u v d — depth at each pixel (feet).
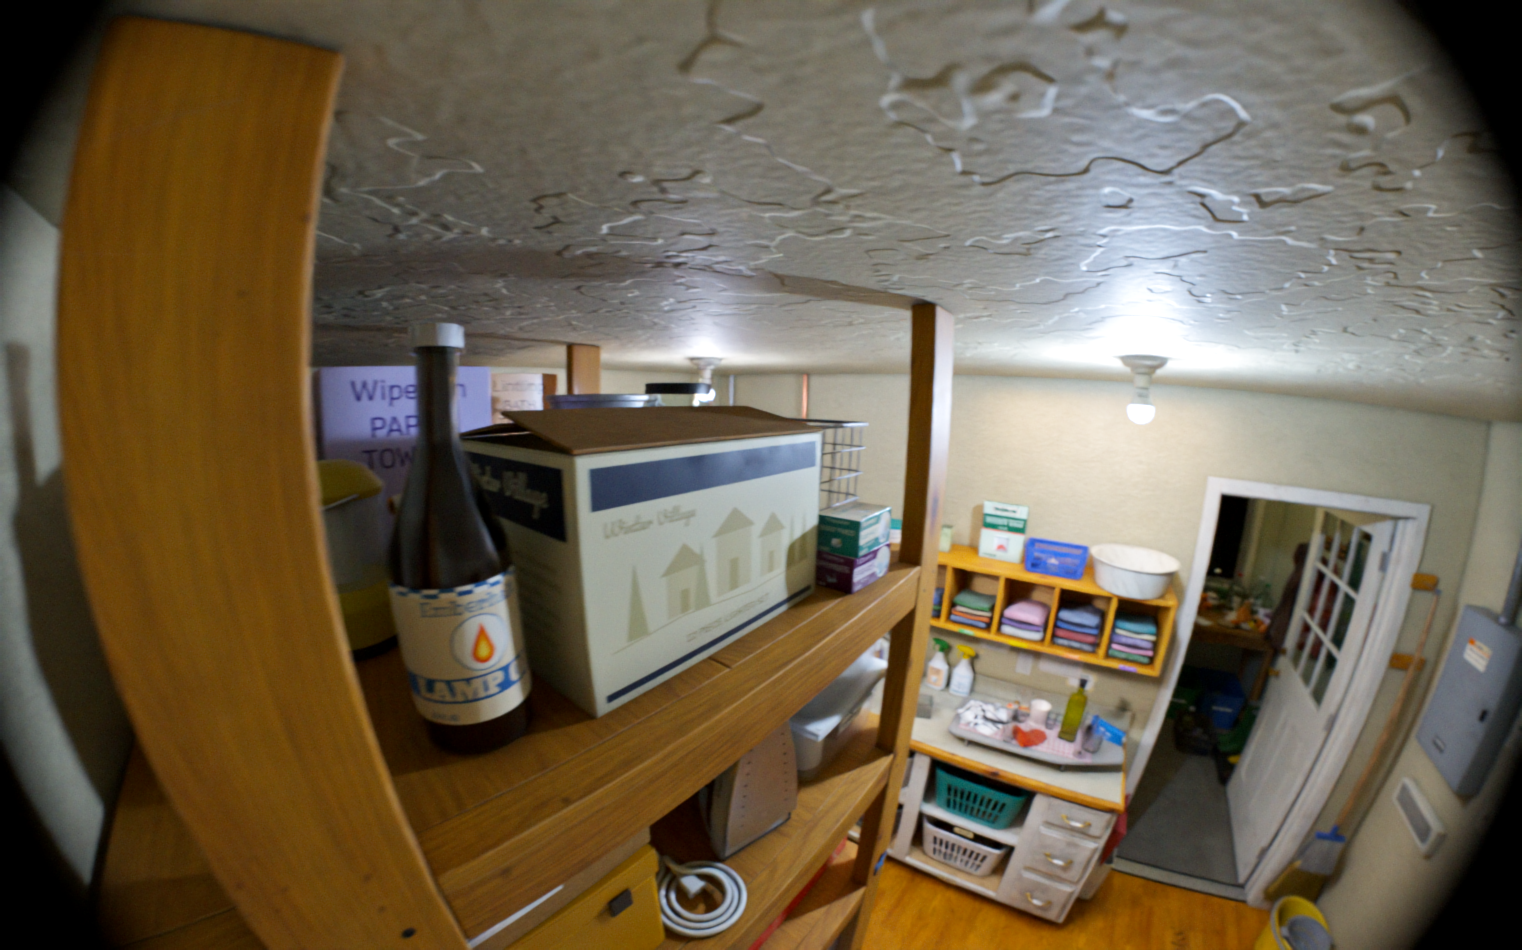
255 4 0.243
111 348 0.249
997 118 0.599
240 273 0.346
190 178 0.276
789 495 1.655
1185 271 1.105
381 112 0.518
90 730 0.434
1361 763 3.350
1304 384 2.961
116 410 0.261
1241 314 1.399
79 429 0.230
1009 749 5.345
